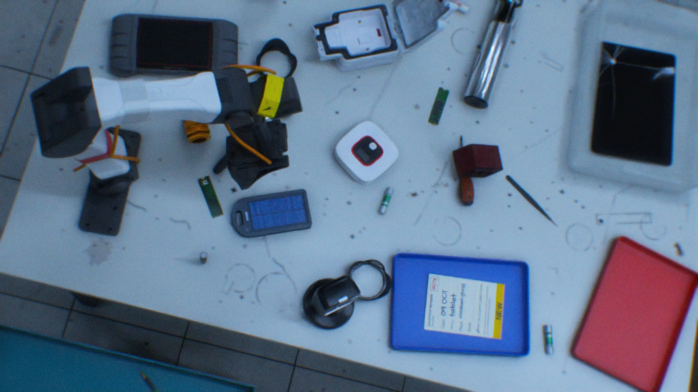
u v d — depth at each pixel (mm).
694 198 1826
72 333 2352
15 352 1577
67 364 1584
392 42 1750
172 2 1761
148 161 1677
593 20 1892
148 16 1708
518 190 1771
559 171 1796
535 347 1701
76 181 1648
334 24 1741
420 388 2452
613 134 1821
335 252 1688
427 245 1718
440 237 1726
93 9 1734
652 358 1727
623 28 1898
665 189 1822
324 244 1689
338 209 1709
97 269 1616
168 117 1318
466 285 1705
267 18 1783
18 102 2479
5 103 2473
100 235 1631
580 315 1730
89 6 1734
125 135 1672
